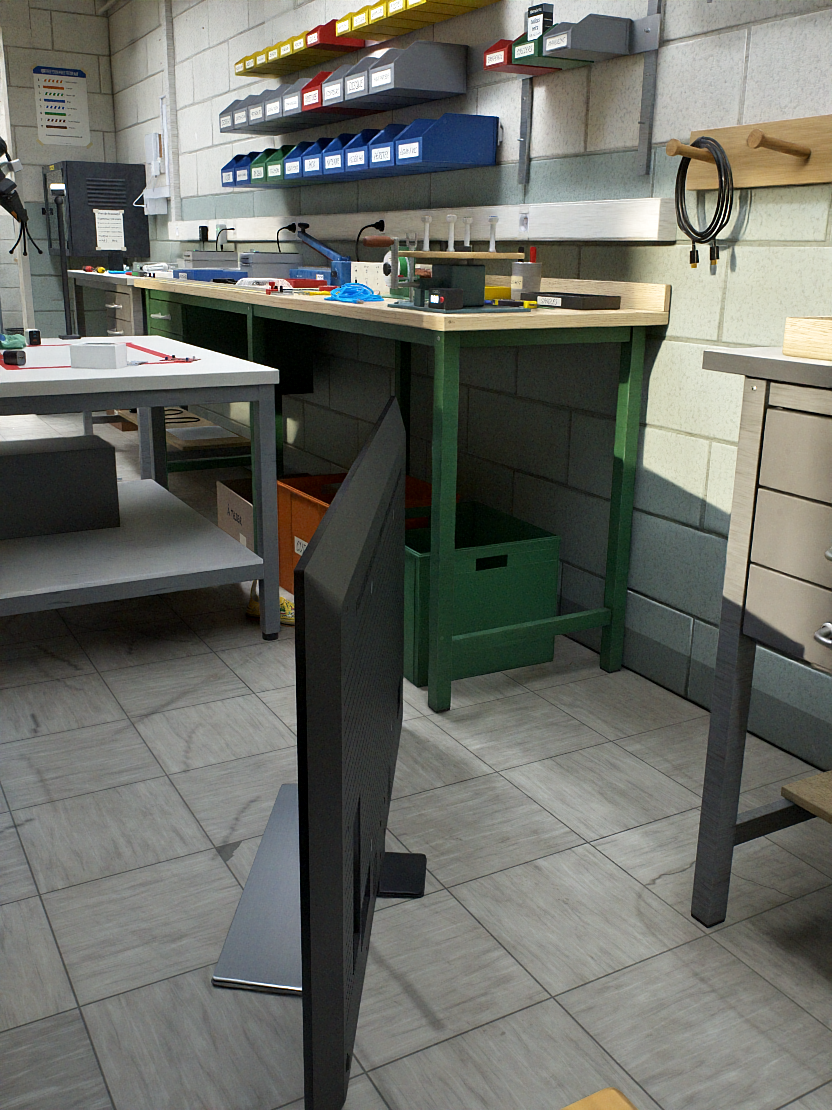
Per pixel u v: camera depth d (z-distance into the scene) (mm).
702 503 2371
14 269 9510
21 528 2921
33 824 1922
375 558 1468
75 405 2430
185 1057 1376
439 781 2099
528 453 2943
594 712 2423
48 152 6148
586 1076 1354
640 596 2600
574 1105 229
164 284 3749
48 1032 1416
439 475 2254
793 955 1594
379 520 1518
